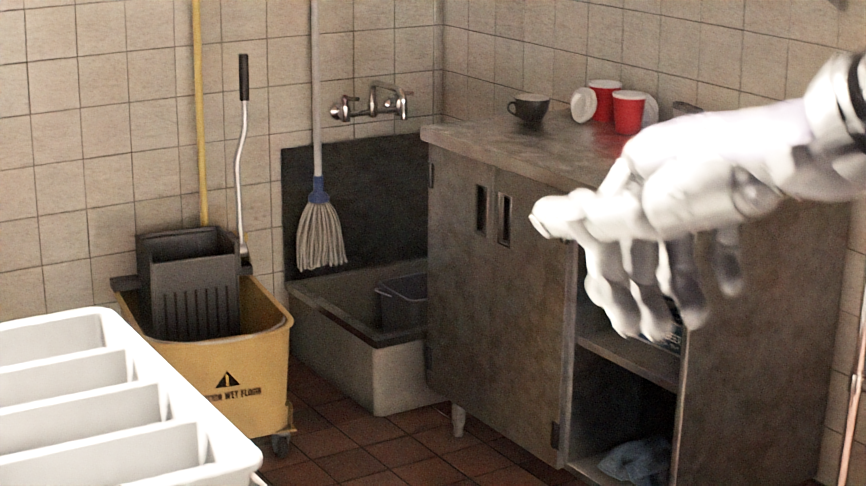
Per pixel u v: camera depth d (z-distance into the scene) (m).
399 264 4.301
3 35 3.399
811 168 0.644
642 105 3.222
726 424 2.762
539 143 3.130
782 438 2.895
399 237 4.310
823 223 2.768
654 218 0.846
